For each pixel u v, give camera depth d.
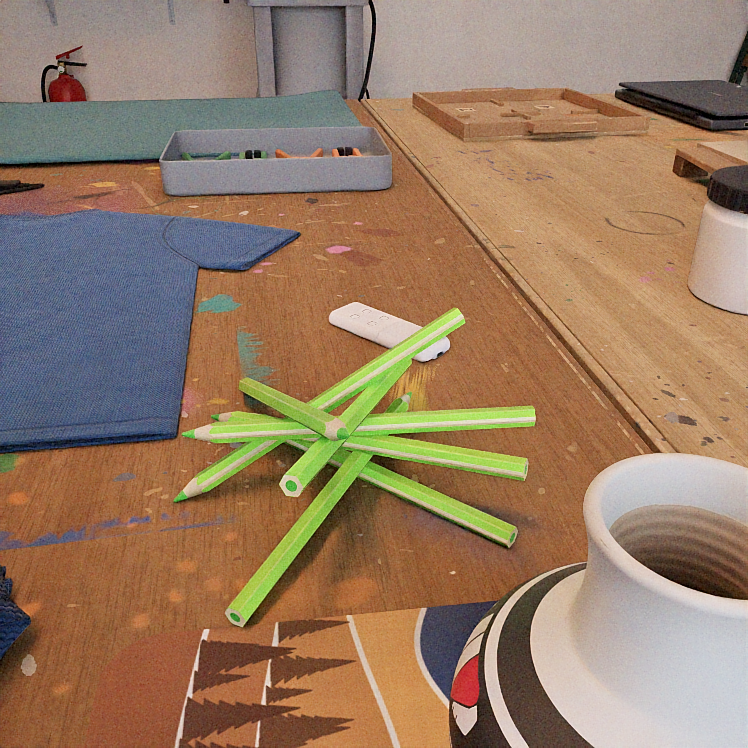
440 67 3.423
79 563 0.332
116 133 1.094
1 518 0.358
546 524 0.356
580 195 0.847
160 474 0.389
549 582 0.240
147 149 0.983
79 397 0.448
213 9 3.166
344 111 1.181
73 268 0.632
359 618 0.303
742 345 0.520
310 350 0.512
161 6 3.130
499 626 0.231
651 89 1.341
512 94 1.363
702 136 1.129
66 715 0.266
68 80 3.090
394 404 0.410
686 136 1.128
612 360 0.501
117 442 0.412
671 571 0.224
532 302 0.592
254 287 0.609
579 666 0.199
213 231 0.718
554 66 3.500
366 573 0.327
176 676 0.278
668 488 0.211
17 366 0.481
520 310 0.571
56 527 0.353
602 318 0.559
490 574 0.327
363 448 0.370
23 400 0.445
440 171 0.940
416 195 0.845
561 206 0.809
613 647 0.189
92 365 0.483
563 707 0.196
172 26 3.173
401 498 0.372
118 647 0.292
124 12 3.120
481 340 0.526
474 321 0.553
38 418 0.427
